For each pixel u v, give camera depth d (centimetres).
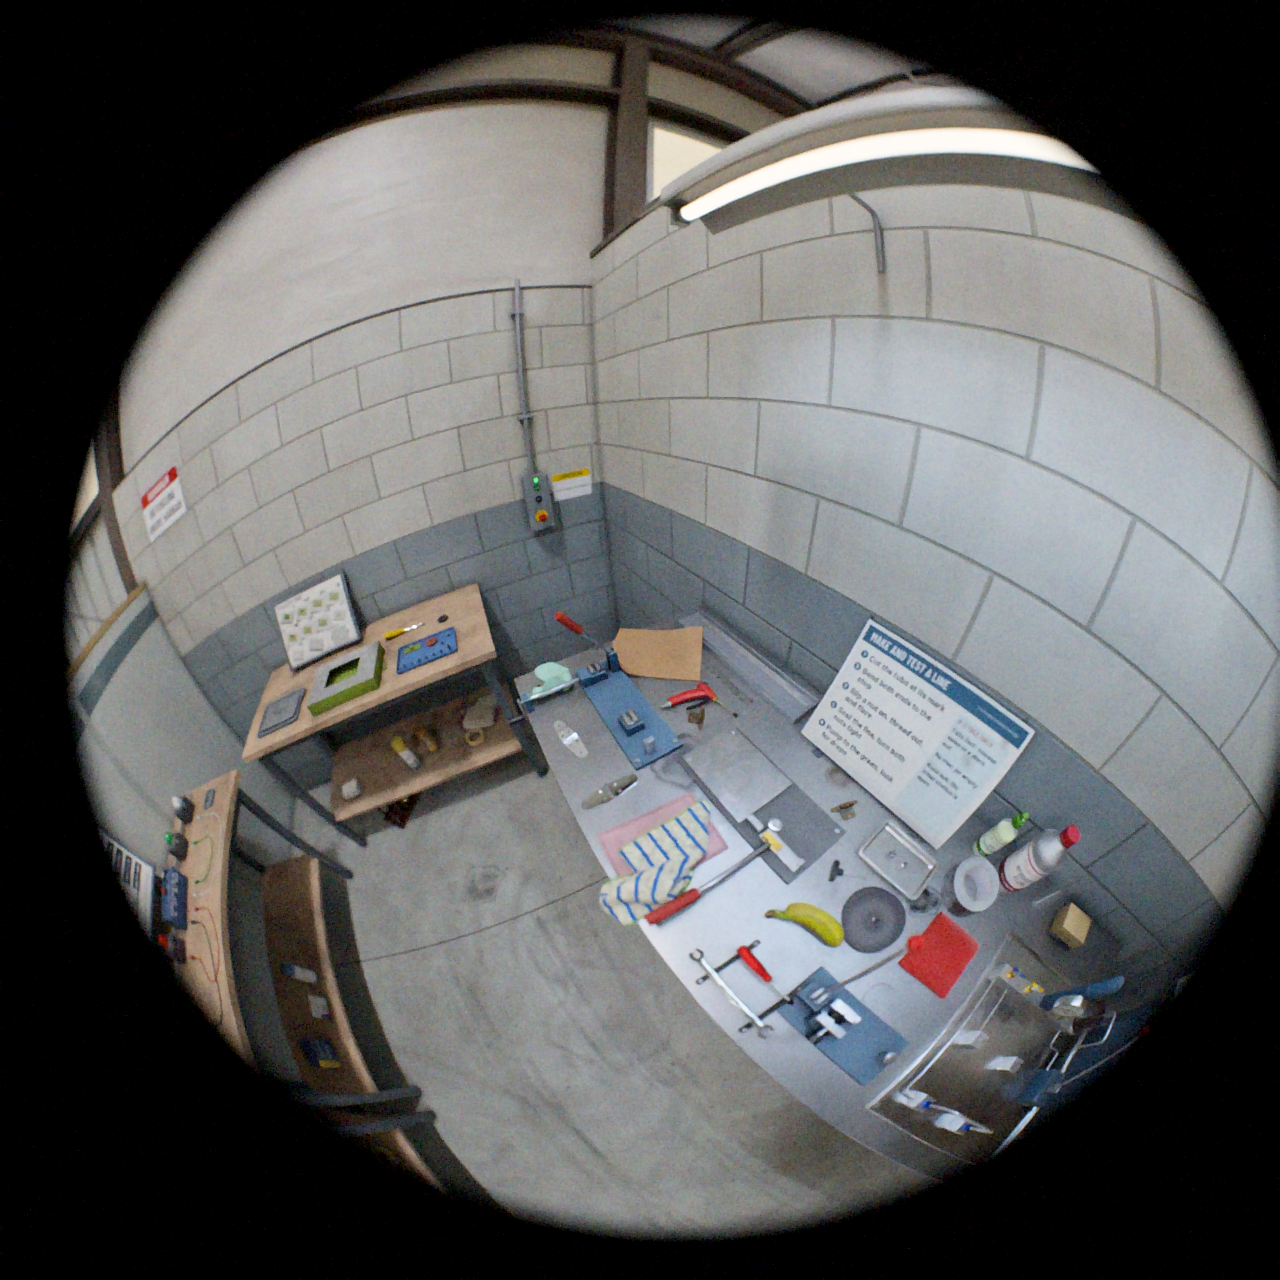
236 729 83.6
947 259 24.0
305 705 83.9
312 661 104.4
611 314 105.6
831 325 49.3
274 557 82.8
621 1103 41.0
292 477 75.9
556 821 146.7
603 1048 62.6
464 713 162.3
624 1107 39.4
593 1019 73.1
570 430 144.9
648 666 101.6
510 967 86.3
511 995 75.8
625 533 165.4
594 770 74.1
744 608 109.6
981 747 49.8
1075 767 34.4
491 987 76.6
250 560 73.6
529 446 135.7
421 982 67.9
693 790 70.4
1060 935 23.2
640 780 72.4
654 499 131.8
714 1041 66.8
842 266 39.3
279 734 70.4
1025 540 37.9
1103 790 28.1
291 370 52.2
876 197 23.2
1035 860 33.2
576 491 163.2
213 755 58.9
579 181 70.7
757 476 84.8
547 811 150.6
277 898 52.0
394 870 108.8
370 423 89.9
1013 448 34.0
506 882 118.3
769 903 49.8
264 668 93.0
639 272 82.1
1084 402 20.0
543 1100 36.4
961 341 32.0
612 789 70.1
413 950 79.5
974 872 44.3
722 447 90.8
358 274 50.7
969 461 41.6
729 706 89.7
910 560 58.8
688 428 99.2
